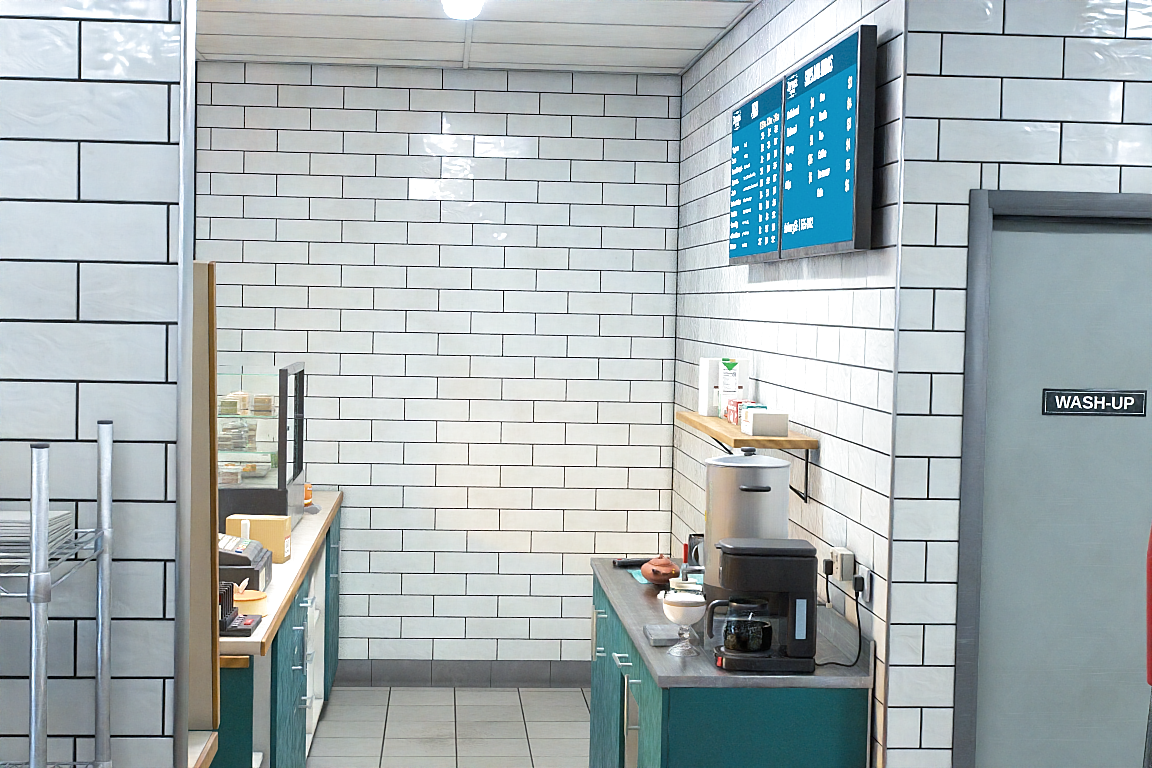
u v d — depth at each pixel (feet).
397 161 27.206
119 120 10.022
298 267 27.177
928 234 14.215
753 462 15.796
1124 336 14.627
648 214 27.524
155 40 10.014
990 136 14.213
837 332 16.344
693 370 25.653
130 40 10.005
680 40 23.967
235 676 15.330
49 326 10.053
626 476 27.704
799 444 16.969
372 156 27.174
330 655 25.394
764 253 18.698
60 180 10.013
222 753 15.355
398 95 27.159
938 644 14.387
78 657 10.152
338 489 27.396
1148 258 14.610
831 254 16.674
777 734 14.662
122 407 10.101
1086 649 14.735
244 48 25.619
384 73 27.126
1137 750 14.810
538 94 27.310
